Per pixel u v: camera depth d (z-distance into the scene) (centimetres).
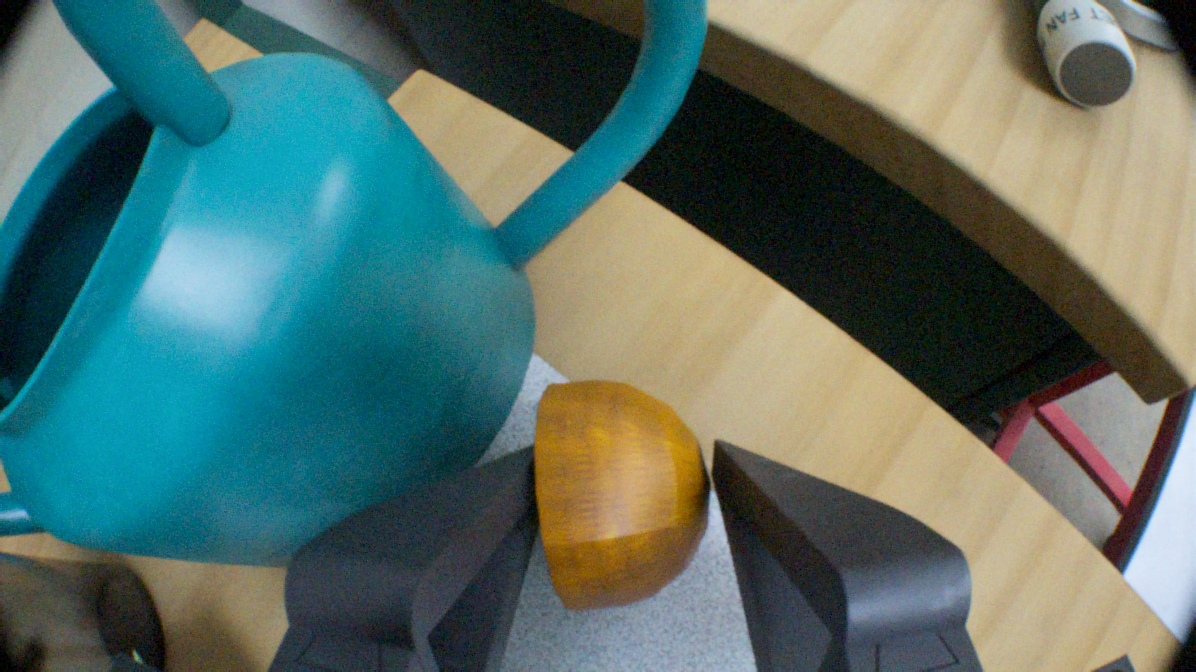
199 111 7.9
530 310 18.2
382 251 10.5
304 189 9.1
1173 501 25.4
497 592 11.0
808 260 34.4
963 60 16.9
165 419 8.4
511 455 12.9
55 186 9.9
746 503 11.3
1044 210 15.0
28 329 12.3
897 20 17.8
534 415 18.2
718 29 19.3
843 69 17.5
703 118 29.4
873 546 7.4
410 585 7.0
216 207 8.4
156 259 7.9
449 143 21.8
